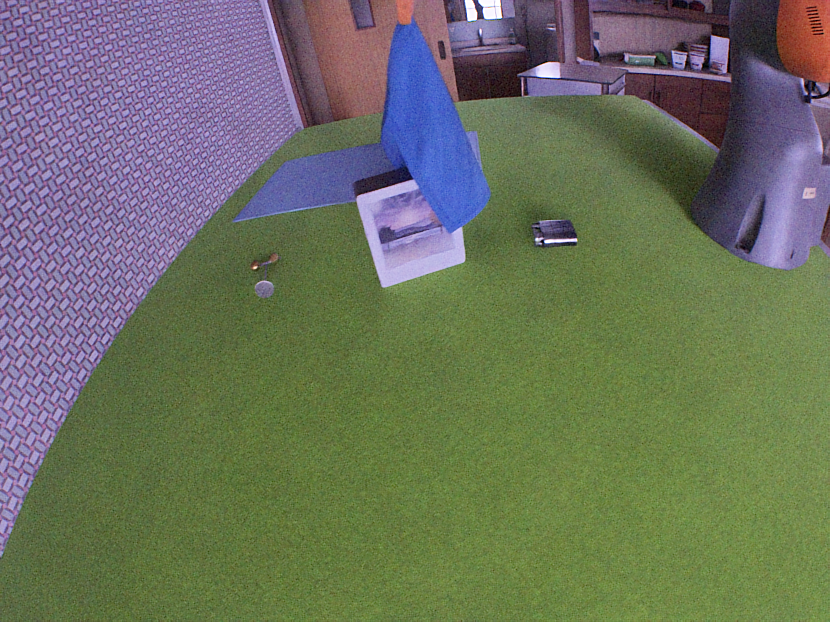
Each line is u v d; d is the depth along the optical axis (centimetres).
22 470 32.6
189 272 67.7
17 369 35.4
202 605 23.7
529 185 68.3
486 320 44.9
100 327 53.1
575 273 48.1
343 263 59.1
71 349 46.3
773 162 35.1
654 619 18.2
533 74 145.2
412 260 51.5
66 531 28.4
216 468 35.0
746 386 30.1
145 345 53.0
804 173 32.8
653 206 57.1
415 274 52.7
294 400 40.7
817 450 22.0
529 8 310.8
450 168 42.9
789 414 26.0
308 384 42.1
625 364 36.3
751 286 39.6
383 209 45.6
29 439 35.3
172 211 73.0
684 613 17.6
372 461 33.8
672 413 30.8
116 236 57.4
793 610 13.3
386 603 23.7
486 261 53.2
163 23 61.4
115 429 40.4
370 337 46.1
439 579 24.7
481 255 54.4
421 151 42.2
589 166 71.4
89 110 47.5
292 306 53.3
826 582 13.2
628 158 72.4
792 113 31.4
